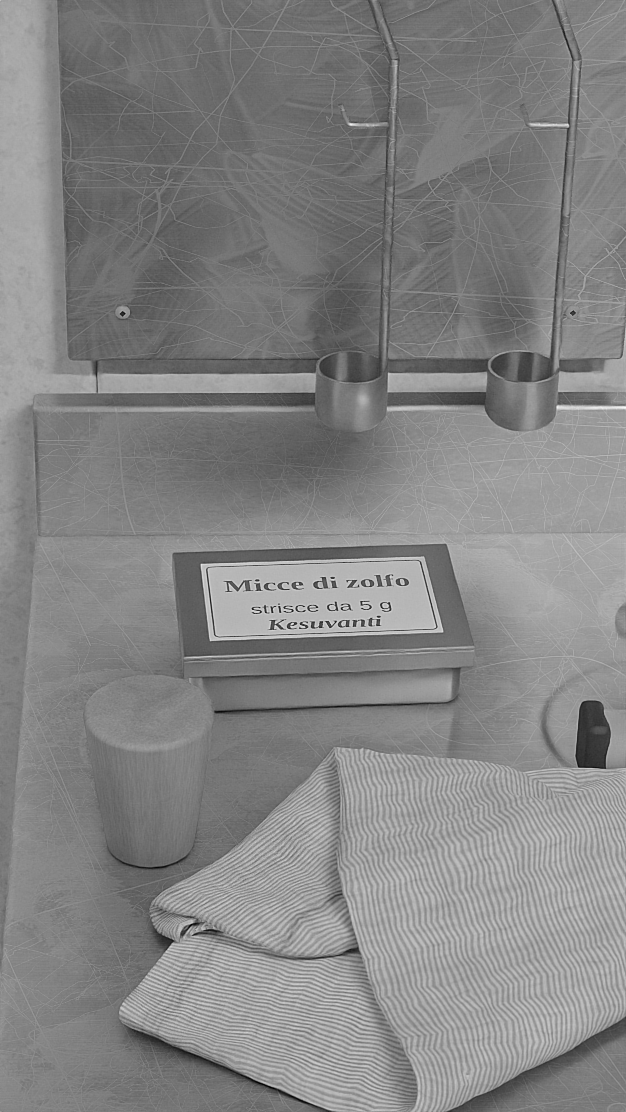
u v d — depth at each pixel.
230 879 1.186
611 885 1.156
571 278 1.417
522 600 1.423
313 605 1.344
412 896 1.149
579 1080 1.106
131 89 1.350
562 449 1.456
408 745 1.308
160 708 1.199
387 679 1.326
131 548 1.460
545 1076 1.108
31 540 1.505
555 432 1.450
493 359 1.405
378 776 1.208
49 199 1.397
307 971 1.149
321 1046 1.110
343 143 1.371
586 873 1.158
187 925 1.173
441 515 1.474
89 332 1.421
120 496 1.458
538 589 1.433
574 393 1.454
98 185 1.377
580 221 1.400
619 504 1.476
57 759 1.292
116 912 1.193
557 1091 1.101
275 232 1.396
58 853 1.229
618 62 1.355
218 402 1.437
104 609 1.407
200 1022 1.121
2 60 1.356
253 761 1.294
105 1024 1.130
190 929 1.168
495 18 1.340
